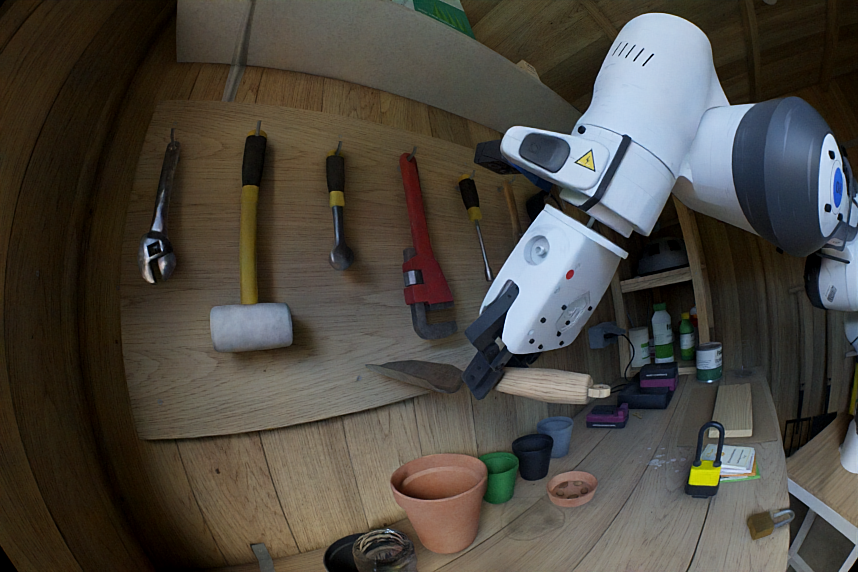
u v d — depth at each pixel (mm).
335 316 420
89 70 124
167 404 252
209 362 302
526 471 500
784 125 59
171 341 275
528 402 671
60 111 99
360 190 483
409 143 567
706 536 162
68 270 180
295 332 381
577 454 552
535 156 169
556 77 1045
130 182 274
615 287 1072
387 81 561
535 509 395
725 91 825
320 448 386
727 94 838
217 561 222
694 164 148
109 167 247
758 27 345
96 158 223
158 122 283
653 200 150
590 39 799
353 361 422
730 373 614
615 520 295
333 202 406
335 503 372
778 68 462
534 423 672
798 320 726
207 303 315
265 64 422
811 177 52
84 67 110
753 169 88
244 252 320
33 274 102
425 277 460
